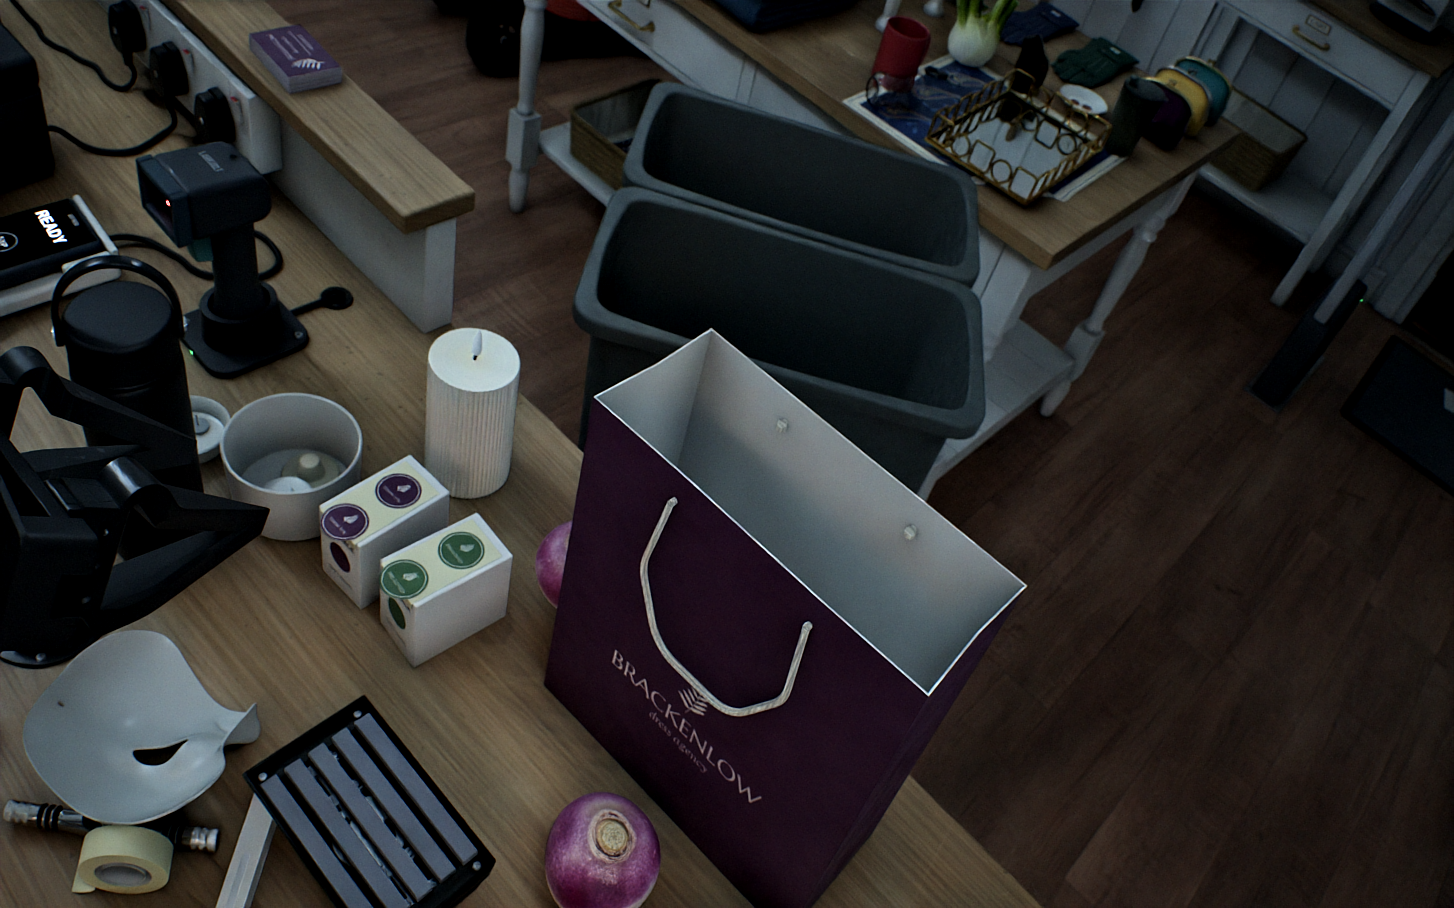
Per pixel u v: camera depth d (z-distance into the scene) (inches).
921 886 32.89
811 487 28.68
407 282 42.36
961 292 57.24
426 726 32.44
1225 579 99.88
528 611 35.87
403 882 27.21
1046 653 88.97
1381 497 113.90
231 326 38.98
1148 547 100.22
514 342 97.92
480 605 33.98
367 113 41.80
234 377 39.41
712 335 28.73
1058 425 108.82
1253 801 84.21
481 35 121.16
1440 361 135.80
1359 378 128.16
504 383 35.40
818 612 23.75
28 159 42.51
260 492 33.56
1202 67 86.49
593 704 32.60
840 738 25.19
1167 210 92.04
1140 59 148.55
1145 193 77.64
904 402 50.28
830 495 28.33
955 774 79.37
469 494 38.13
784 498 29.58
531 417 41.60
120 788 27.84
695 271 58.66
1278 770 86.79
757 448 29.45
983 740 81.90
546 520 38.52
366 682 32.90
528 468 39.90
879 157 65.21
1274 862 80.97
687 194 57.13
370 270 44.03
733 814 29.83
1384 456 118.95
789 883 29.39
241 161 36.06
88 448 17.16
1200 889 77.99
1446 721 94.81
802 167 66.32
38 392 15.85
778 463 29.14
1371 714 93.20
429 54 125.76
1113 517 101.77
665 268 58.67
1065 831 78.49
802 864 28.56
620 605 29.20
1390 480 116.30
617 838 28.68
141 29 46.80
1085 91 85.10
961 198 64.24
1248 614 97.60
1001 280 73.84
